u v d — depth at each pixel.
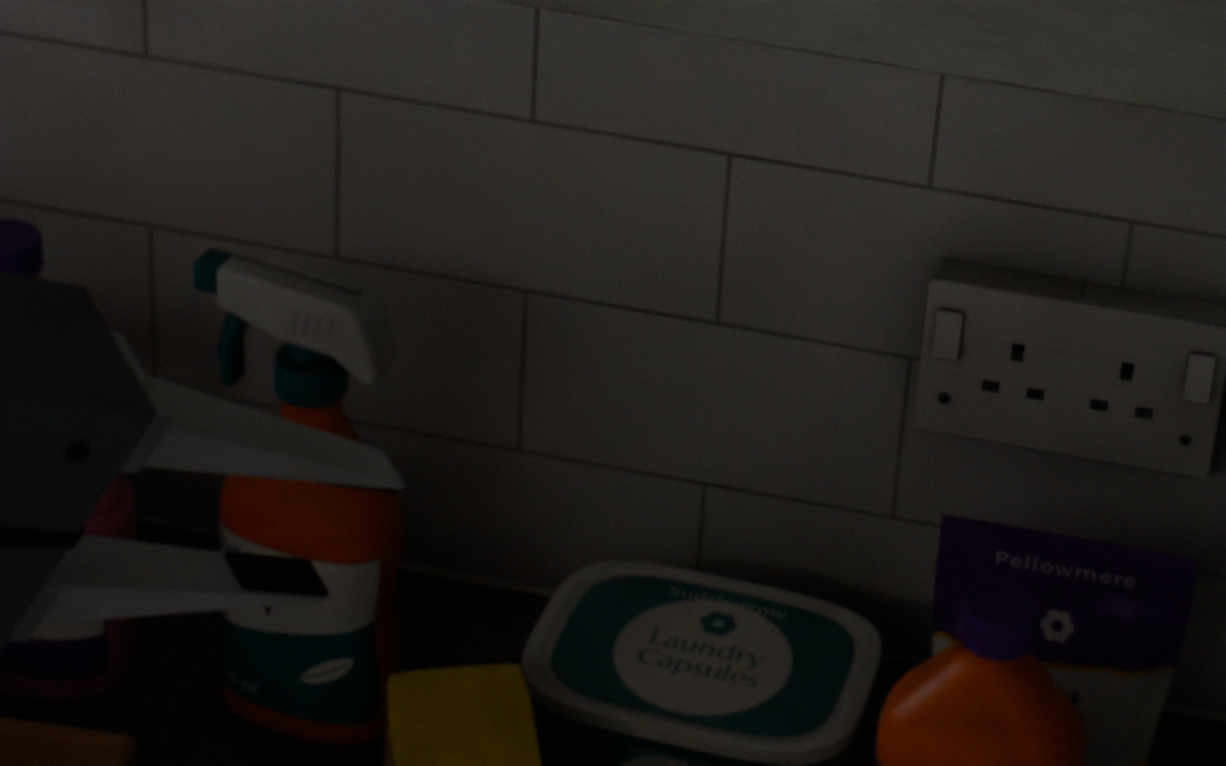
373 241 1.463
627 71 1.397
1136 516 1.462
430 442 1.512
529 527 1.526
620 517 1.514
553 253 1.449
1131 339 1.387
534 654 1.360
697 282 1.443
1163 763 1.471
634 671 1.358
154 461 0.799
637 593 1.411
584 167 1.424
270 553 1.370
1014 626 1.180
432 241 1.457
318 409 1.346
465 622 1.514
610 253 1.443
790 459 1.481
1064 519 1.470
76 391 0.750
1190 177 1.373
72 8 1.431
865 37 1.003
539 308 1.465
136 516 1.421
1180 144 1.367
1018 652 1.186
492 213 1.444
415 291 1.472
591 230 1.439
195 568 0.853
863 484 1.480
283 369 1.336
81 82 1.449
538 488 1.514
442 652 1.491
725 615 1.403
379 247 1.464
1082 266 1.404
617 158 1.419
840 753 1.354
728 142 1.405
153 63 1.437
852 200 1.408
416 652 1.489
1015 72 1.000
